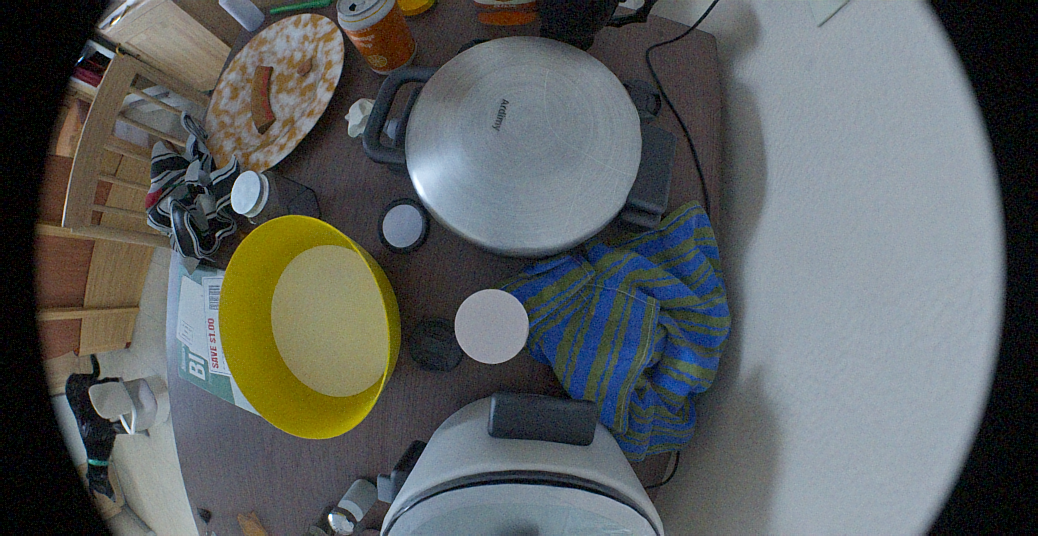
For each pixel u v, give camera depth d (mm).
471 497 178
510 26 371
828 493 143
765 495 207
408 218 354
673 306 328
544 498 177
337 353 329
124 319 1031
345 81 371
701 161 363
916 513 64
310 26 353
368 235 363
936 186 99
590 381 308
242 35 378
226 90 353
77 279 662
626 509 177
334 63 349
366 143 283
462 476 189
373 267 275
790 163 265
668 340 317
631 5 676
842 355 175
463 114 261
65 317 593
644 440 324
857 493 117
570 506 176
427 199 273
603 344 304
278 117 366
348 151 367
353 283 331
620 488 190
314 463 354
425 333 349
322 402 317
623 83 358
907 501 75
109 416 661
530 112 259
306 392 321
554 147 259
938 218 99
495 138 259
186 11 505
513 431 226
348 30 268
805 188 242
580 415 226
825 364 191
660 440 346
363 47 299
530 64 263
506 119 259
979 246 66
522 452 207
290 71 368
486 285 360
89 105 555
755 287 310
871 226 161
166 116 1158
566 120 259
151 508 1071
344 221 364
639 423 314
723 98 409
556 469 192
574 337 314
